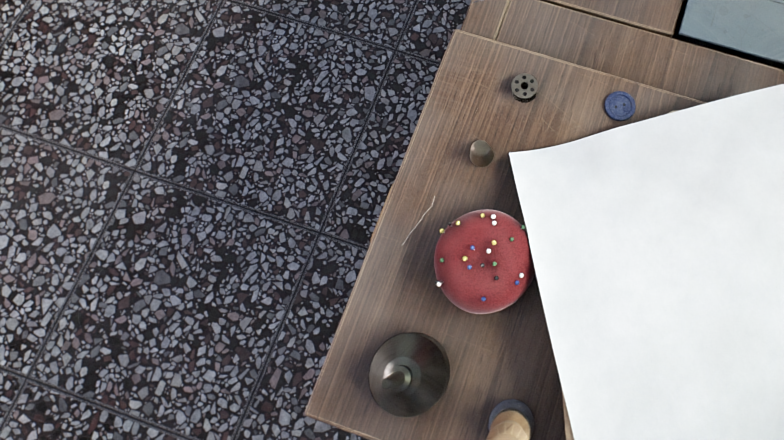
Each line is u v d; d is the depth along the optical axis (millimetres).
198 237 1252
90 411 1157
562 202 463
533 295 466
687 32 547
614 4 559
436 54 1368
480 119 507
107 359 1184
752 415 394
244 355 1185
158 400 1162
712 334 408
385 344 435
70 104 1338
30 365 1182
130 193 1279
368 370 451
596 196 463
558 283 429
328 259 1238
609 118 507
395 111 1329
